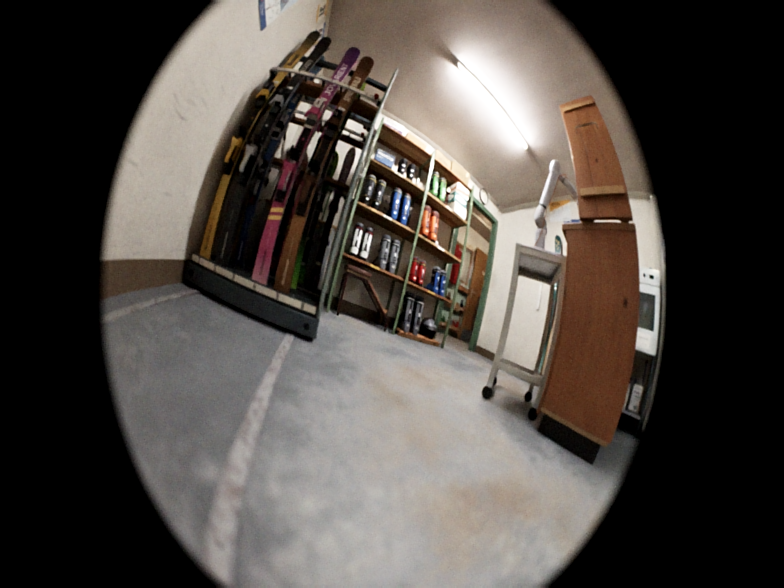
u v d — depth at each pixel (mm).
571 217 1510
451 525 208
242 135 701
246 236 999
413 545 169
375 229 2203
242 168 699
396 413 590
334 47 1211
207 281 664
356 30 992
